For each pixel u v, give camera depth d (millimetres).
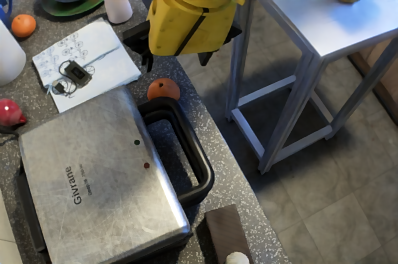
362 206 1471
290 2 682
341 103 1609
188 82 614
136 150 468
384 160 1528
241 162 1532
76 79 597
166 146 582
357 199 1480
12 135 595
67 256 431
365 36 658
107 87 602
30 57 643
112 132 476
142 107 499
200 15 317
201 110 598
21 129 597
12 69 606
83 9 658
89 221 443
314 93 1469
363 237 1435
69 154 469
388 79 1411
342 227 1449
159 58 630
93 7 675
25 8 687
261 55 1685
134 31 369
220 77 1650
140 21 658
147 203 449
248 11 863
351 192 1489
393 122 1582
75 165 464
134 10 667
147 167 460
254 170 1521
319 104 1454
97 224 442
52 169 463
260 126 1577
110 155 467
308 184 1502
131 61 619
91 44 629
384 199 1478
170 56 631
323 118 1458
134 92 611
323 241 1434
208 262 531
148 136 480
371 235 1436
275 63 1671
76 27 660
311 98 1468
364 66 1616
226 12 338
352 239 1434
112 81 605
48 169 463
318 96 1619
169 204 448
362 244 1427
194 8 317
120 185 456
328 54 647
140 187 454
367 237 1434
